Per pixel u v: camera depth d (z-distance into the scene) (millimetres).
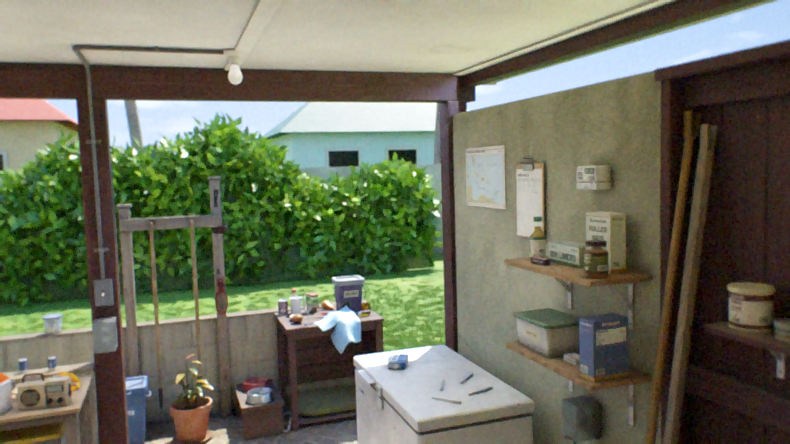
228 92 3162
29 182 9700
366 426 3247
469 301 3471
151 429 4697
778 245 1784
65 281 9618
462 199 3482
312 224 10790
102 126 2978
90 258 2997
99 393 3049
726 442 1995
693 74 1924
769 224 1807
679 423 1970
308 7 2029
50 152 10291
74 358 4588
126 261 4591
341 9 2066
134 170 10304
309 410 4674
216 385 4927
